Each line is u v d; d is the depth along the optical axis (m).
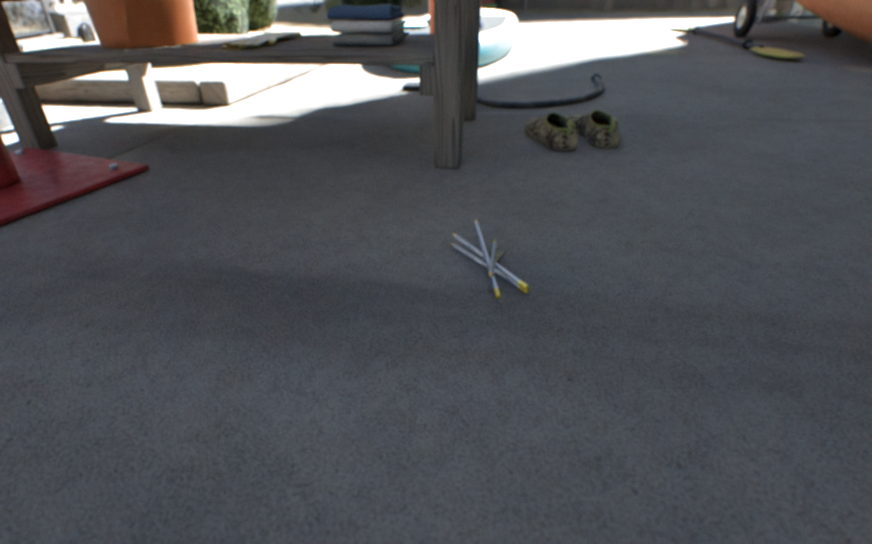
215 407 0.495
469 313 0.628
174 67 2.710
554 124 1.413
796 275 0.693
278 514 0.393
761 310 0.622
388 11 1.132
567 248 0.777
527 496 0.403
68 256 0.785
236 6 2.822
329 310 0.640
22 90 1.249
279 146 1.310
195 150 1.292
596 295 0.659
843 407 0.479
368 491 0.409
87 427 0.475
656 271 0.710
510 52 3.006
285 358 0.559
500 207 0.924
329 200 0.971
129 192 1.030
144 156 1.254
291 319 0.624
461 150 1.144
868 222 0.838
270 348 0.575
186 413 0.489
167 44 1.275
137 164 1.149
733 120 1.459
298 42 1.303
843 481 0.409
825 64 2.359
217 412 0.489
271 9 4.844
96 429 0.473
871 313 0.612
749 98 1.722
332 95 1.915
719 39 3.291
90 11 1.227
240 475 0.425
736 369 0.529
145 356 0.566
